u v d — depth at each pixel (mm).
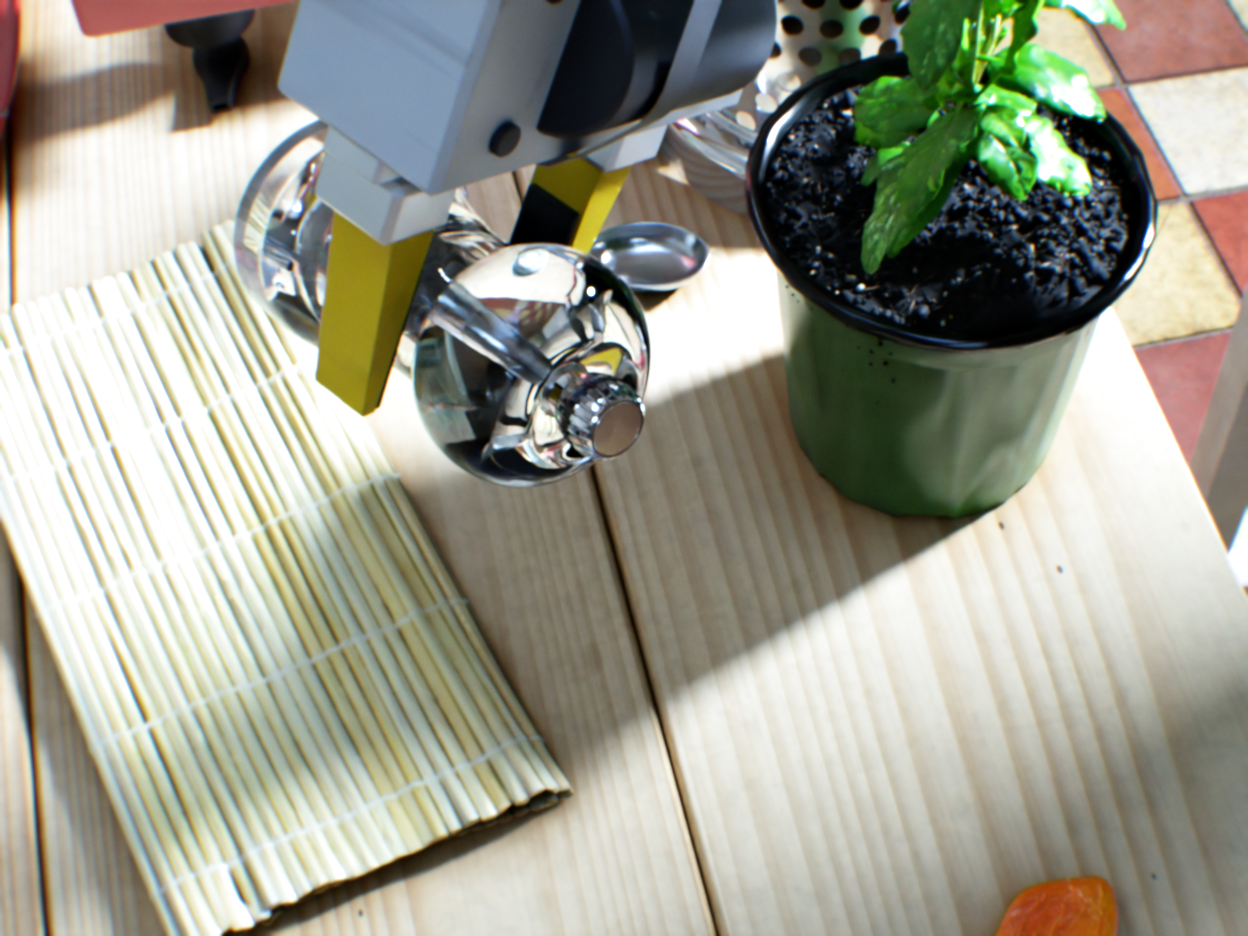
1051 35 1847
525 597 570
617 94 309
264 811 519
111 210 666
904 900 511
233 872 511
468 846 524
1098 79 1810
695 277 631
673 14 313
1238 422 1077
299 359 611
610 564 576
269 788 524
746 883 516
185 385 611
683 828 527
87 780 538
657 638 561
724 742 541
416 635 550
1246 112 1782
